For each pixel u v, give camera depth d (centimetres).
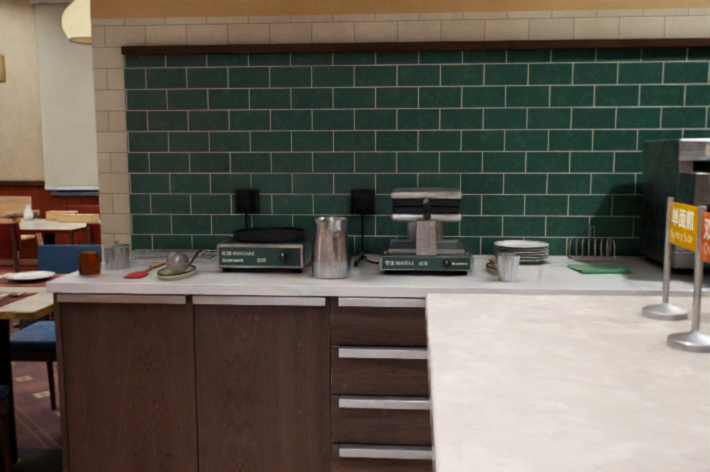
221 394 205.2
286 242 216.1
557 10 240.8
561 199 247.6
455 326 59.1
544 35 242.2
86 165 617.9
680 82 239.5
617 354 50.8
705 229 50.8
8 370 276.7
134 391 207.2
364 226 254.3
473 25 243.6
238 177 255.7
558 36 241.9
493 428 37.3
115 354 206.3
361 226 254.4
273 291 196.0
